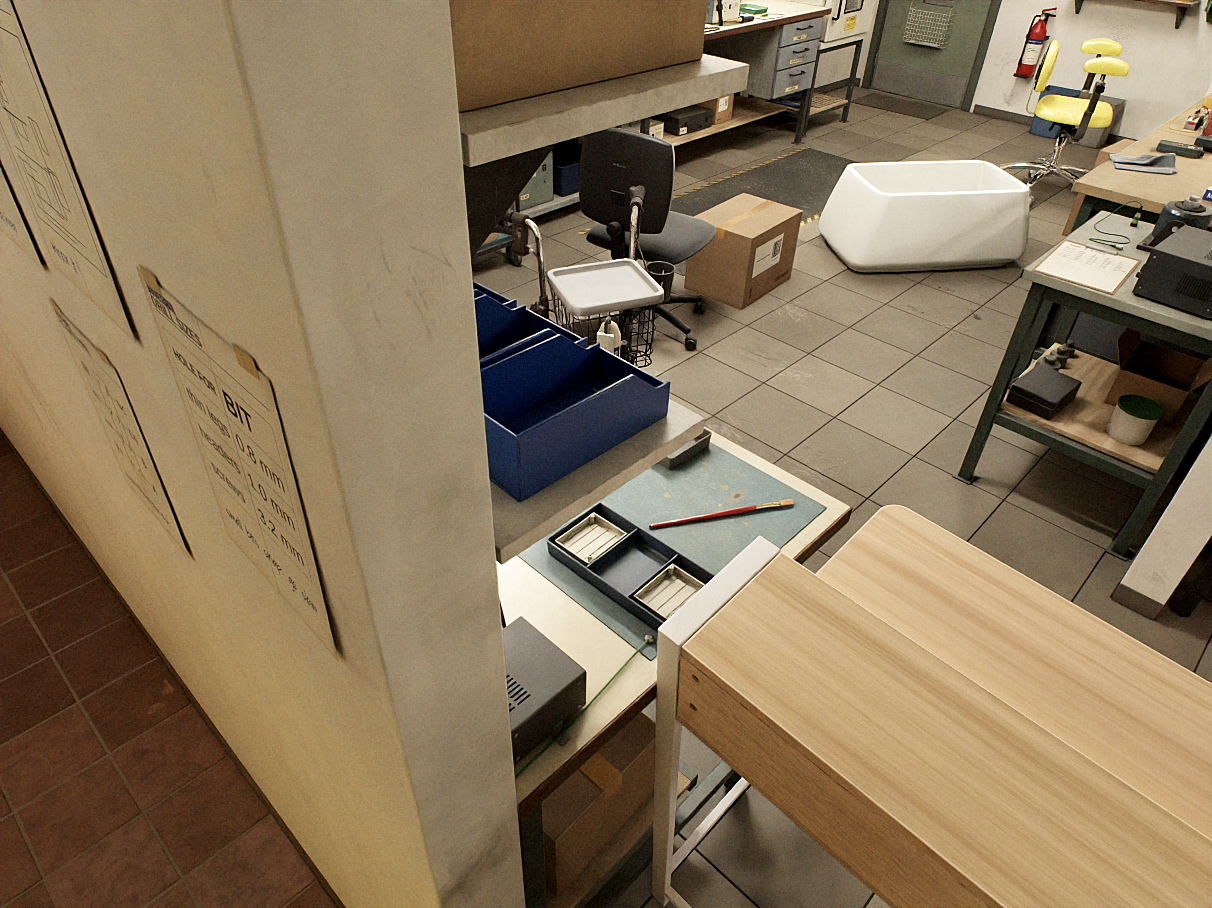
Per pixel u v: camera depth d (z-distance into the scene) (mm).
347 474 514
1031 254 4405
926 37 6522
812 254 4327
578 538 1264
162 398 769
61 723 1999
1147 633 2320
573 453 746
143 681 2101
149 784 1880
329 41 383
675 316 3499
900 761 846
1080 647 1119
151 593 1634
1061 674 1090
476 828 877
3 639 2194
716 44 5412
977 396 3275
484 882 957
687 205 4827
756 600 996
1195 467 2100
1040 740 858
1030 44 6005
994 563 1225
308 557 631
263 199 404
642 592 1173
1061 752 848
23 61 596
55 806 1833
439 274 495
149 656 2163
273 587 785
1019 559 2543
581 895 1522
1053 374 2689
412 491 564
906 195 3910
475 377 559
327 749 967
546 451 715
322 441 499
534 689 967
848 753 854
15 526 2538
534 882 1187
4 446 2850
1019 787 823
